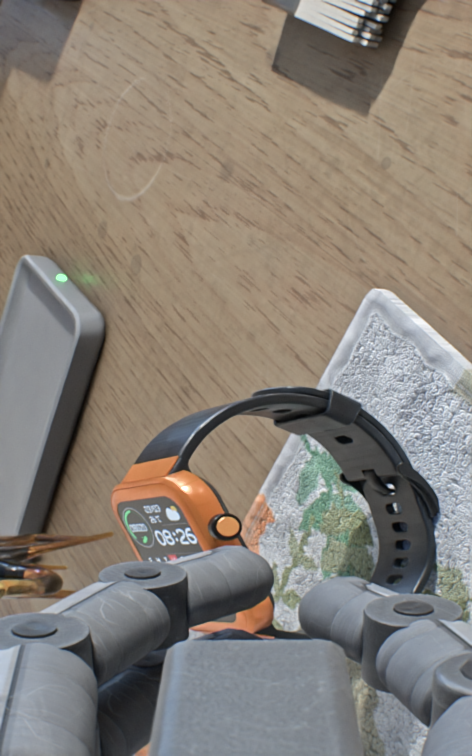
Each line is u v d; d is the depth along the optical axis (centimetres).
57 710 12.7
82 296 45.1
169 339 39.2
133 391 41.6
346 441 26.9
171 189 39.6
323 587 19.2
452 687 14.6
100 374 44.2
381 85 29.2
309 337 31.8
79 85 47.7
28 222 52.2
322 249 31.4
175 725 7.6
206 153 37.5
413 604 17.9
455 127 26.7
